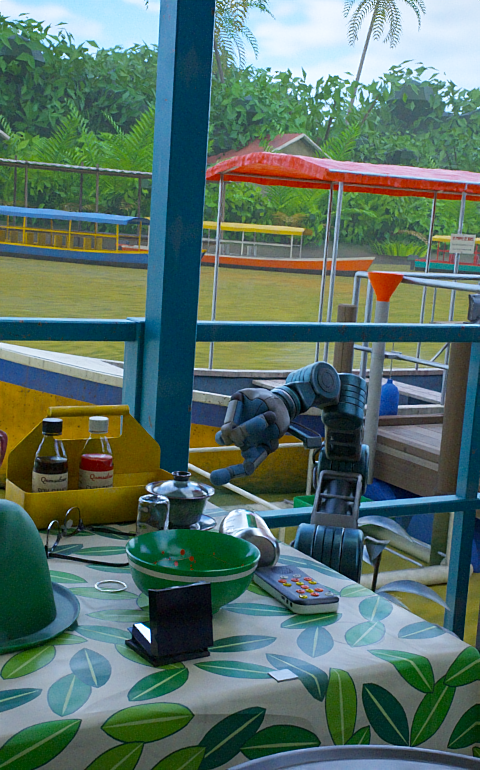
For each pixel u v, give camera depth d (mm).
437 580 5270
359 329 2466
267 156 6984
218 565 1320
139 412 2209
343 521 1860
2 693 1020
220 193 7773
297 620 1249
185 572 1182
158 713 1012
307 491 6378
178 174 2072
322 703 1103
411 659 1164
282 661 1131
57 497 1525
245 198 46356
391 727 1150
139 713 1003
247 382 8161
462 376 5347
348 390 1839
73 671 1076
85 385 6277
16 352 6231
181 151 2067
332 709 1109
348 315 6149
